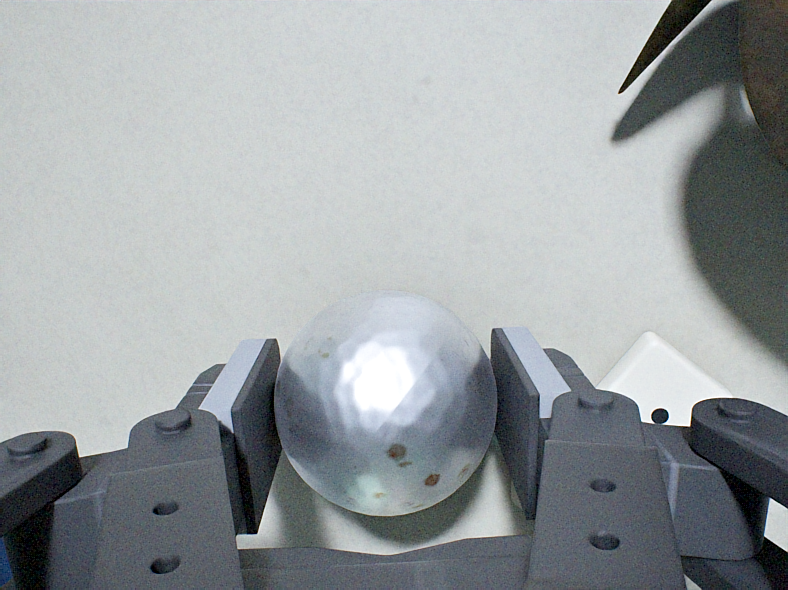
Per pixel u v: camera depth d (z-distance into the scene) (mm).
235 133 140
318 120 136
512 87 129
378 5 128
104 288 155
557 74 127
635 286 135
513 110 130
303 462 114
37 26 140
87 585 84
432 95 132
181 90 139
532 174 133
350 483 110
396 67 131
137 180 146
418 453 108
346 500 114
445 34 128
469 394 112
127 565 52
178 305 153
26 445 81
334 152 138
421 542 159
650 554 52
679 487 85
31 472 78
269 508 164
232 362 117
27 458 81
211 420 91
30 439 83
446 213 137
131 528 58
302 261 145
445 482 113
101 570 52
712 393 130
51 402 166
